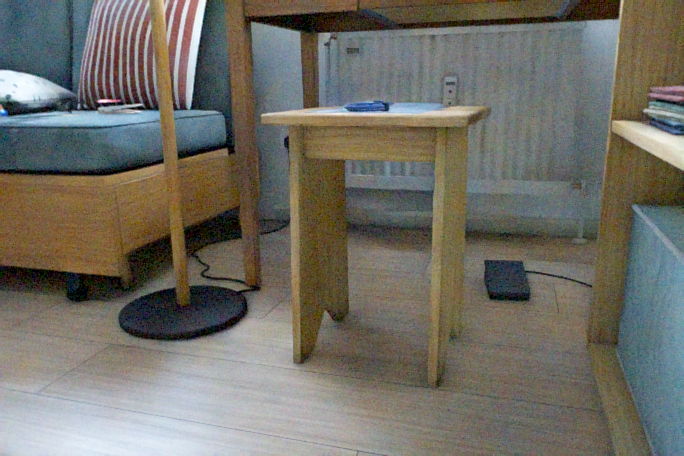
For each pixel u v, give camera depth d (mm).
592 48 1690
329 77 1876
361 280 1465
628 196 859
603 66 1693
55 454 791
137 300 1310
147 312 1233
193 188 1576
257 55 2001
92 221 1278
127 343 1129
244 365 1032
